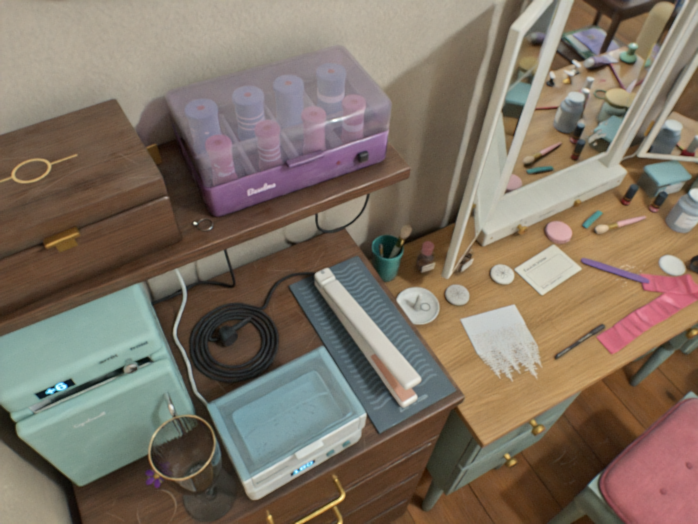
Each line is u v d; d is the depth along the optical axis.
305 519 0.900
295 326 1.009
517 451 1.449
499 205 1.343
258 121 0.767
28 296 0.641
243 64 0.794
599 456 1.803
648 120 1.534
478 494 1.727
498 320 1.207
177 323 1.003
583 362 1.155
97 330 0.690
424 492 1.727
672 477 1.302
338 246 1.120
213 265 1.080
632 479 1.301
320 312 1.023
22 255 0.598
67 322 0.696
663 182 1.389
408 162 1.145
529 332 1.194
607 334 1.191
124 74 0.720
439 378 0.950
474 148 1.224
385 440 0.890
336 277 1.070
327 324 1.008
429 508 1.657
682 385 1.955
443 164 1.211
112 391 0.694
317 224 1.026
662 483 1.297
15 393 0.644
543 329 1.200
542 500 1.719
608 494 1.306
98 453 0.776
